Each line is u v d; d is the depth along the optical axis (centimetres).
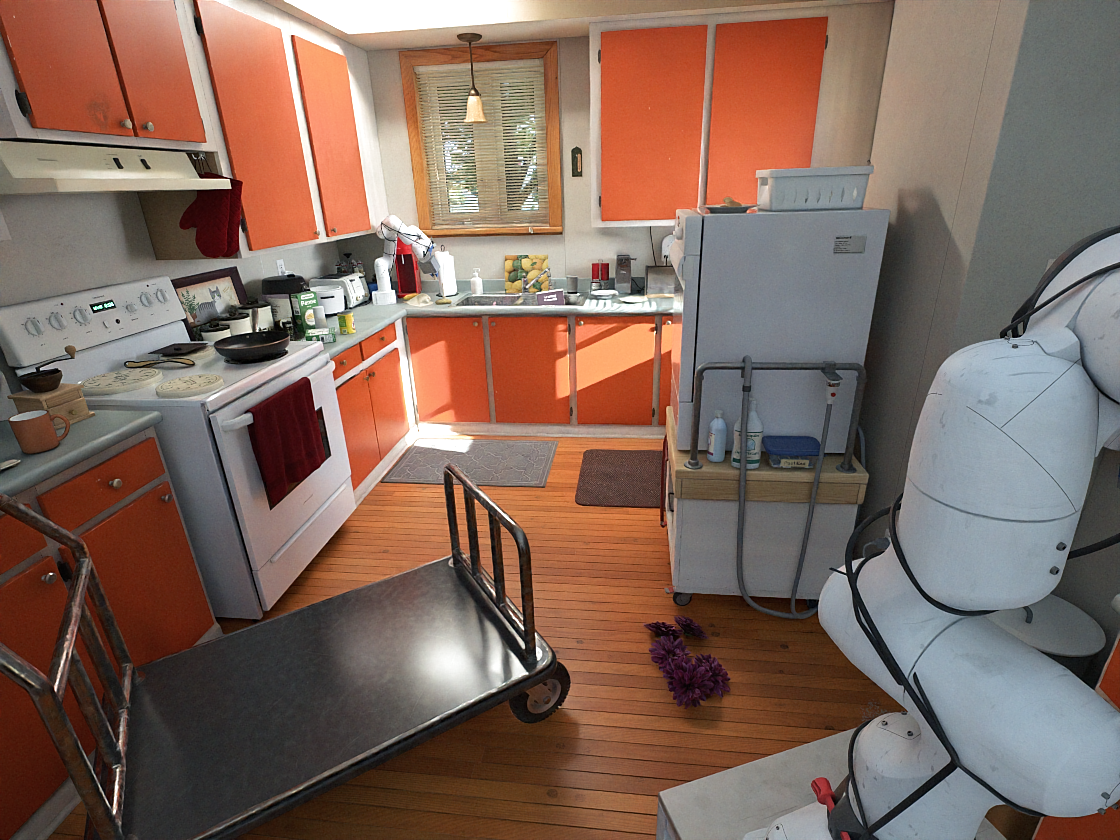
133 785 131.6
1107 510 156.8
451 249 396.7
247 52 245.0
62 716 104.3
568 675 178.1
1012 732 43.7
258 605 218.4
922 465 44.3
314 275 377.1
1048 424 37.8
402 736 141.2
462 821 150.9
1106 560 156.9
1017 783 43.7
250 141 247.9
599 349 353.3
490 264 397.4
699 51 308.3
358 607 185.5
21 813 144.2
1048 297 42.5
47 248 205.3
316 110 298.5
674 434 221.9
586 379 361.6
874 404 199.4
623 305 344.0
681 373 195.7
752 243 177.5
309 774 132.8
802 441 195.2
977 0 142.7
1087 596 163.1
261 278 323.5
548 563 252.3
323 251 387.6
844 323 183.1
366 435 313.2
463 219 401.8
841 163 321.6
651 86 317.1
